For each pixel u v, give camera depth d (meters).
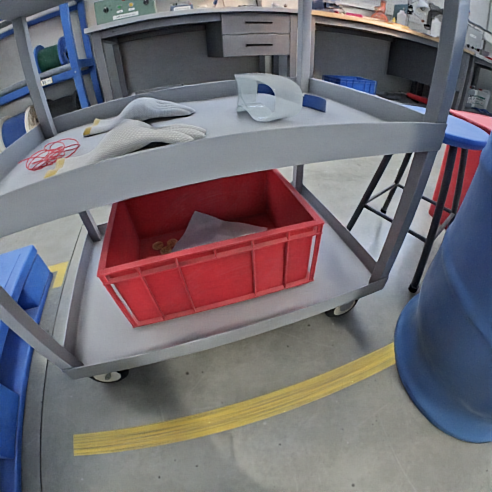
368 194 0.722
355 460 0.394
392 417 0.449
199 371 0.550
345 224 0.940
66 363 0.362
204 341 0.437
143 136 0.278
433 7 1.836
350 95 0.479
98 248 0.675
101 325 0.489
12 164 0.340
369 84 1.905
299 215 0.525
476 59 1.725
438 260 0.438
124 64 1.658
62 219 1.037
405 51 1.969
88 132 0.412
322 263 0.614
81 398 0.478
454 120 0.565
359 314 0.652
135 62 1.680
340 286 0.560
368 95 0.431
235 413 0.479
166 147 0.212
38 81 0.391
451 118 0.580
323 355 0.573
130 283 0.417
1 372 0.469
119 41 1.476
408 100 2.171
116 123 0.411
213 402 0.497
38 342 0.308
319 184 1.169
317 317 0.652
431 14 1.888
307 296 0.544
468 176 0.734
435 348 0.396
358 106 0.469
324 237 0.685
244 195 0.701
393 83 2.460
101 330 0.480
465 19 0.194
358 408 0.473
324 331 0.621
